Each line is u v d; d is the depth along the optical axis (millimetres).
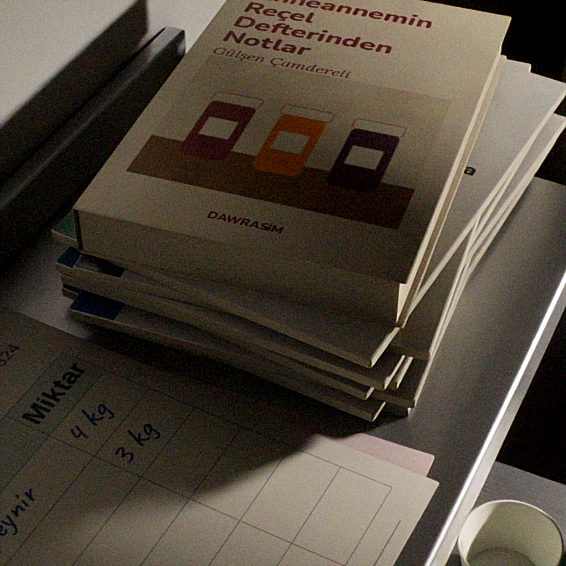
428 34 581
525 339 522
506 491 1139
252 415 489
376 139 519
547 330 540
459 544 1023
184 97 542
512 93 586
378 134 522
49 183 569
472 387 502
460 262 505
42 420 487
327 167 505
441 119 530
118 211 485
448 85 549
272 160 509
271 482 465
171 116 532
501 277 550
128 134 522
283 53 568
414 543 446
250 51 570
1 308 533
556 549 1032
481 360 513
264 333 482
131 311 513
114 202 489
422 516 455
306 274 469
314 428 486
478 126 565
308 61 563
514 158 548
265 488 463
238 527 449
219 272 484
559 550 1023
